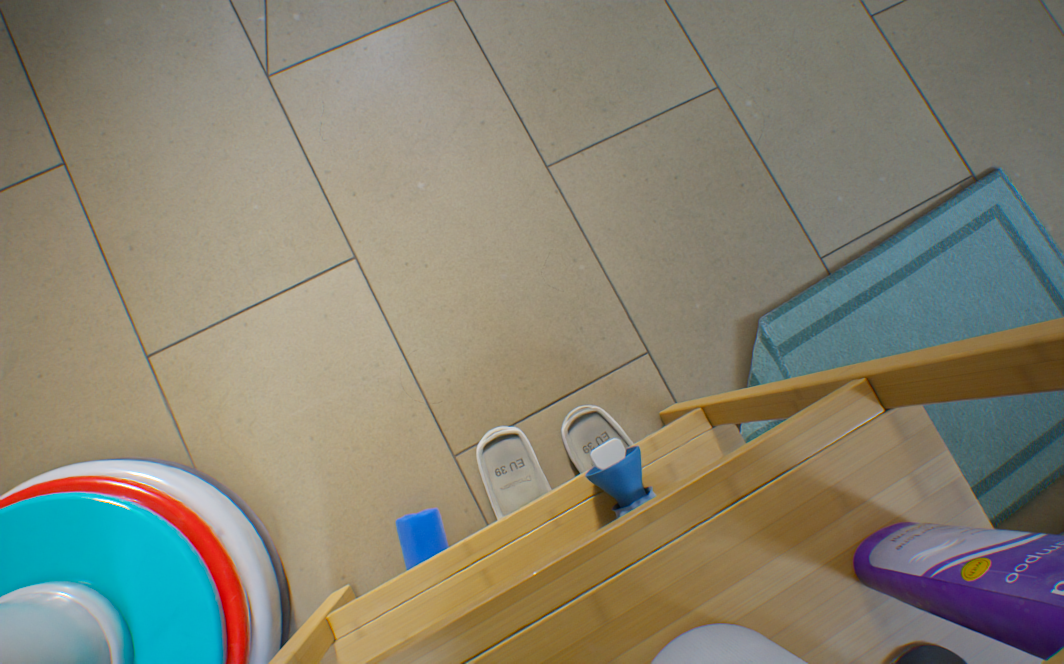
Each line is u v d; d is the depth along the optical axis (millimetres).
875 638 404
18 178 893
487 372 897
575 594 395
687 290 942
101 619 640
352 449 864
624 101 989
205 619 673
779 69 1022
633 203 960
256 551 765
